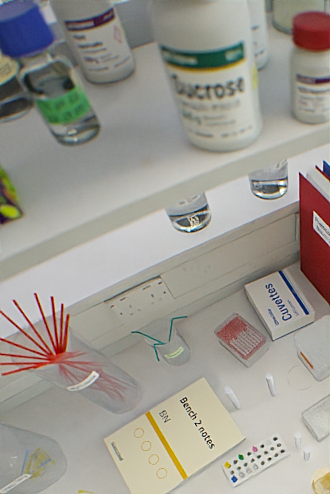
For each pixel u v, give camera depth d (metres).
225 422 0.737
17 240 0.268
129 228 0.672
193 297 0.816
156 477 0.690
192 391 0.759
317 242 0.748
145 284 0.692
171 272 0.714
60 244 0.279
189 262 0.720
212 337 0.843
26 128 0.323
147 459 0.702
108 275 0.628
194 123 0.287
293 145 0.331
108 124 0.326
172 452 0.709
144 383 0.793
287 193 0.722
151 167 0.303
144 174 0.300
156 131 0.323
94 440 0.740
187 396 0.755
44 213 0.280
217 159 0.310
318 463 0.741
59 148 0.312
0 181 0.259
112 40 0.323
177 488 0.711
